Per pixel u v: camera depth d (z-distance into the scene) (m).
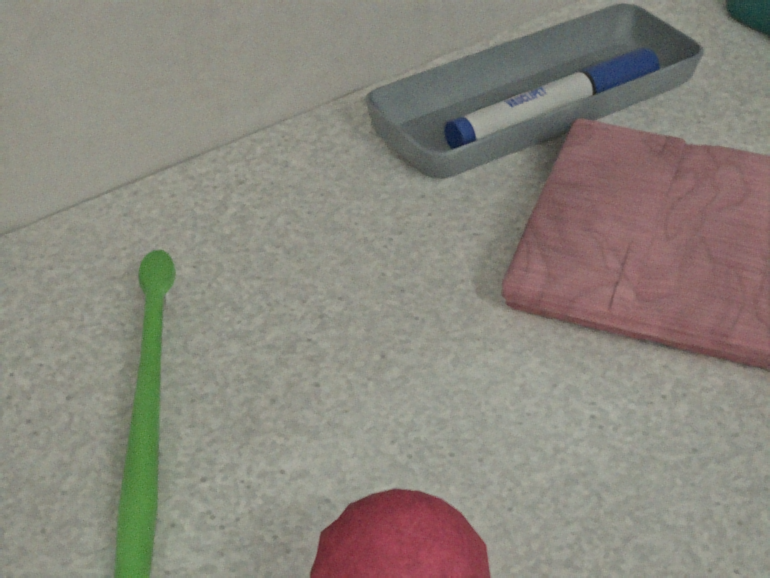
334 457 0.532
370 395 0.558
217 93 0.679
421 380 0.566
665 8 0.811
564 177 0.642
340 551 0.430
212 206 0.656
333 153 0.691
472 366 0.572
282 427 0.544
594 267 0.590
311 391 0.560
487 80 0.735
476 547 0.437
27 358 0.573
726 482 0.524
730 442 0.541
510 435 0.542
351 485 0.521
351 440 0.539
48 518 0.507
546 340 0.585
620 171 0.646
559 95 0.702
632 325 0.570
